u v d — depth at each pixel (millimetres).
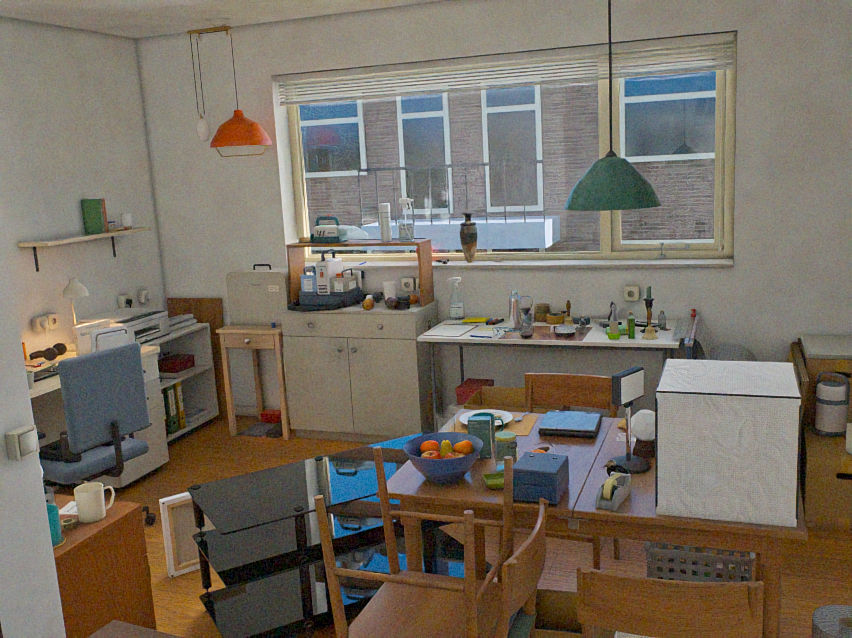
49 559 2198
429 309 5175
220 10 4821
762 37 4382
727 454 2197
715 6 4429
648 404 4973
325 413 5287
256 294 5416
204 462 5078
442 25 4946
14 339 2079
